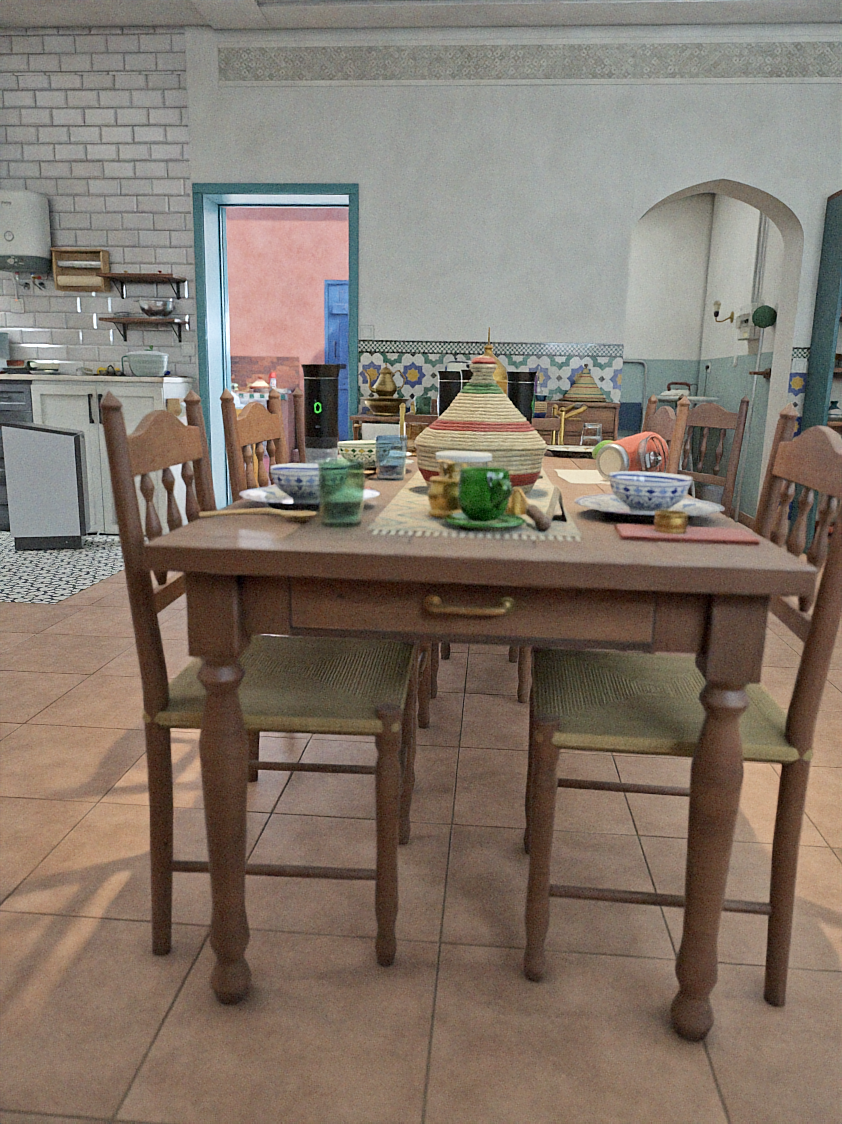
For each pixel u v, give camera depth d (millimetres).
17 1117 1102
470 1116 1119
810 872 1701
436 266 5129
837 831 1862
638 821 1887
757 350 5894
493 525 1198
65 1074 1172
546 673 1512
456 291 5150
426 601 1149
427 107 4946
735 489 6293
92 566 4295
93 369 5437
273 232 9721
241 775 1231
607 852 1759
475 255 5097
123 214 5220
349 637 1176
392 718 1302
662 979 1385
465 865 1701
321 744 2252
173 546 1087
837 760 2220
